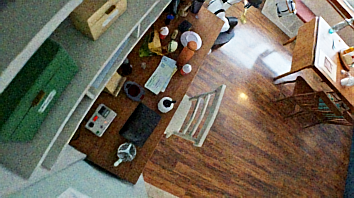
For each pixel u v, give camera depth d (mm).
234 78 2270
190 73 1242
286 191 2213
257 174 2114
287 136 2383
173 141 1877
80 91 438
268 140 2260
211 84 2147
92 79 454
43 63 307
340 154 2763
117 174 977
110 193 713
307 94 1722
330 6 2308
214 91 1211
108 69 589
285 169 2270
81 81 444
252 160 2127
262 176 2132
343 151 2810
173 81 1192
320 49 1851
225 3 1509
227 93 2193
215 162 1974
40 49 309
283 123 2400
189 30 1284
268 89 2423
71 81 435
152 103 1121
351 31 2433
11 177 329
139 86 1095
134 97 1073
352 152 2852
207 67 2176
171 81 1188
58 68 346
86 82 447
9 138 290
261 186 2101
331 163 2633
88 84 448
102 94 1037
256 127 2235
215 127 2056
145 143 1061
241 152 2100
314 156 2510
